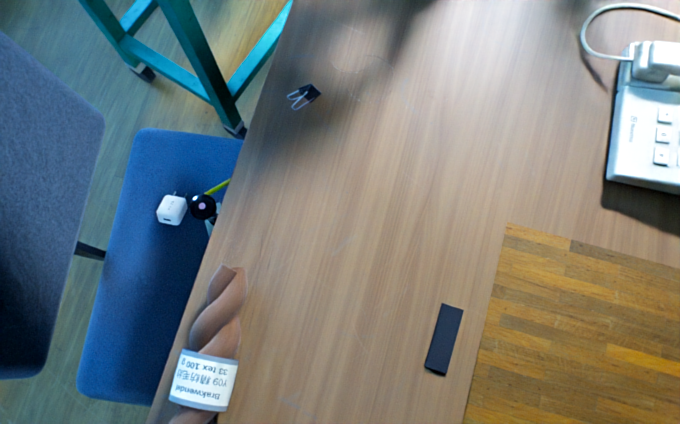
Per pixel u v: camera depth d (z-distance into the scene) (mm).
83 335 1328
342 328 596
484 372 584
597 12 680
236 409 577
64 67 1490
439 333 592
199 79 1137
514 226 621
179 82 1260
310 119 651
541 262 611
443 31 678
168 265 893
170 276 889
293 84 661
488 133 648
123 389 851
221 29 1517
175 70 1262
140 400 852
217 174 929
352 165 638
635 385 582
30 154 687
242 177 635
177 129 1450
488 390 580
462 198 630
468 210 626
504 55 671
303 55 670
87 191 814
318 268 611
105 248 1377
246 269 610
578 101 657
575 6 686
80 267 1366
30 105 678
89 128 800
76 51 1501
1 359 676
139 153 938
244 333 594
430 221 623
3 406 1290
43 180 715
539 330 594
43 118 703
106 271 894
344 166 638
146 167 931
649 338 593
